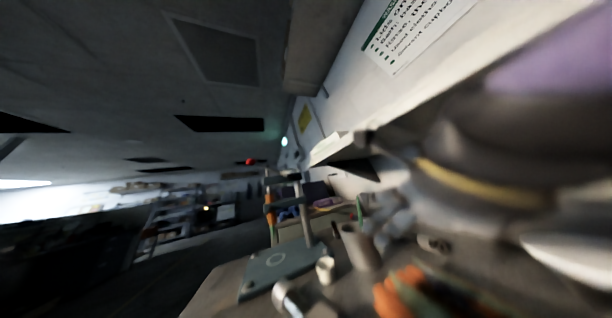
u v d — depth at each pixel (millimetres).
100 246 1644
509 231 216
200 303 211
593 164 50
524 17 80
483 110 57
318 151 440
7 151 1372
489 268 180
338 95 701
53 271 1453
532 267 170
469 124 64
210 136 2219
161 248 2677
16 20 665
